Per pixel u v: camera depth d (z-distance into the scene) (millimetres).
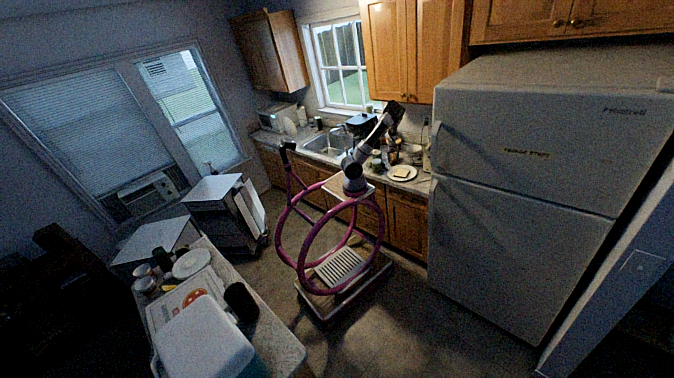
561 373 1405
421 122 2201
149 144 2696
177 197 2908
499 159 1139
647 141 795
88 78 2239
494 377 1599
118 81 2382
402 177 1942
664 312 1629
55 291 2184
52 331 2296
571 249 1131
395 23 1590
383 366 1758
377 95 1970
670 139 887
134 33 2344
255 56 2836
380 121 1561
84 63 2174
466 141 1201
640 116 778
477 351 1726
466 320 1896
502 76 1097
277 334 1157
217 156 3235
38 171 2179
